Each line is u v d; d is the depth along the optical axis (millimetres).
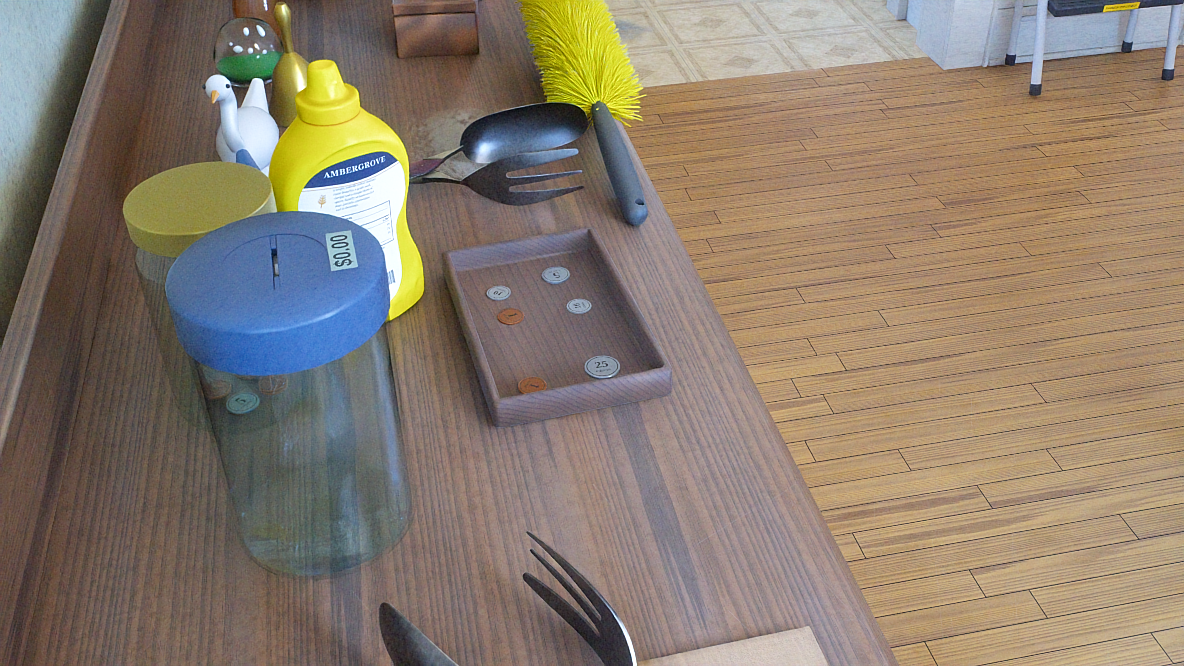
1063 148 2944
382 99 1158
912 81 3272
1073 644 1728
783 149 2968
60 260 789
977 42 3299
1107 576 1830
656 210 978
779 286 2482
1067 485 1992
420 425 766
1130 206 2715
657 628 630
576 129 1049
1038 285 2467
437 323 856
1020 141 2978
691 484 718
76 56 1155
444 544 682
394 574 664
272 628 635
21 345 700
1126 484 1991
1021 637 1740
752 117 3113
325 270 585
